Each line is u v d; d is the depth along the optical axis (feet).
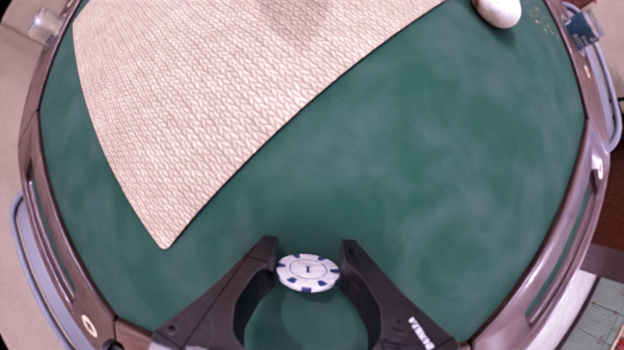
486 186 0.456
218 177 0.437
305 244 0.447
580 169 0.434
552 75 0.470
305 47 0.444
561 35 0.471
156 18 0.439
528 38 0.470
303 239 0.447
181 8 0.440
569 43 0.448
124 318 0.433
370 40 0.447
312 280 0.341
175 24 0.440
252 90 0.441
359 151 0.452
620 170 1.432
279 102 0.441
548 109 0.466
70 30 0.438
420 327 0.217
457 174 0.455
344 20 0.446
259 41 0.442
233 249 0.444
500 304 0.453
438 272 0.451
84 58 0.431
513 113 0.461
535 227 0.459
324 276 0.359
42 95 0.426
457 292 0.451
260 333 0.442
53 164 0.433
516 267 0.456
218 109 0.439
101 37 0.434
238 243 0.445
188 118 0.437
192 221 0.444
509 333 0.420
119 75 0.435
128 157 0.433
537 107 0.465
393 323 0.228
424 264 0.451
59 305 0.447
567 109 0.470
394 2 0.450
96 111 0.432
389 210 0.451
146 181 0.433
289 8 0.445
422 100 0.456
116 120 0.433
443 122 0.456
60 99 0.436
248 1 0.444
